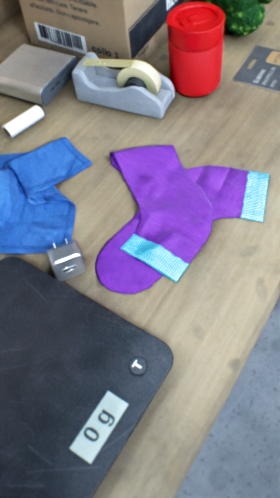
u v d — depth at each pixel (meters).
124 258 0.592
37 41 0.897
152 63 0.851
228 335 0.526
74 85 0.775
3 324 0.531
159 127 0.745
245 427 1.253
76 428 0.458
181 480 0.459
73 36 0.838
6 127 0.733
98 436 0.452
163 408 0.483
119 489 0.439
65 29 0.836
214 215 0.627
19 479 0.433
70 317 0.531
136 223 0.626
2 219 0.639
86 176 0.688
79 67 0.763
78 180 0.684
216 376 0.500
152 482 0.442
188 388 0.494
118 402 0.471
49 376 0.491
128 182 0.672
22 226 0.635
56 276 0.569
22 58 0.826
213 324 0.535
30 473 0.435
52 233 0.625
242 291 0.559
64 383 0.486
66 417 0.465
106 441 0.450
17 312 0.539
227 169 0.678
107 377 0.487
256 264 0.580
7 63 0.819
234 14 0.829
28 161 0.684
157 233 0.611
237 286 0.563
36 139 0.743
